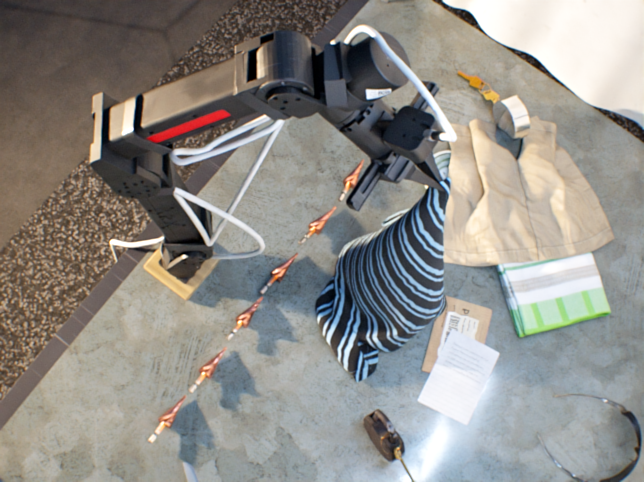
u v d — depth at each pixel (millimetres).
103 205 2471
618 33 1468
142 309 1457
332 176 1563
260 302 1476
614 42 1491
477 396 1448
